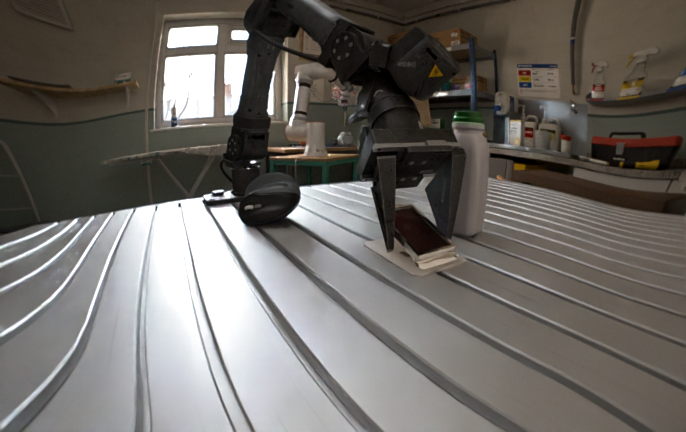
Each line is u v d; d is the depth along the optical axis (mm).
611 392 112
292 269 295
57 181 1626
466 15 2290
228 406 139
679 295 195
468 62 2453
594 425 98
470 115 349
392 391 143
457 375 150
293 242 371
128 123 1905
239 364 161
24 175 1511
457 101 2655
